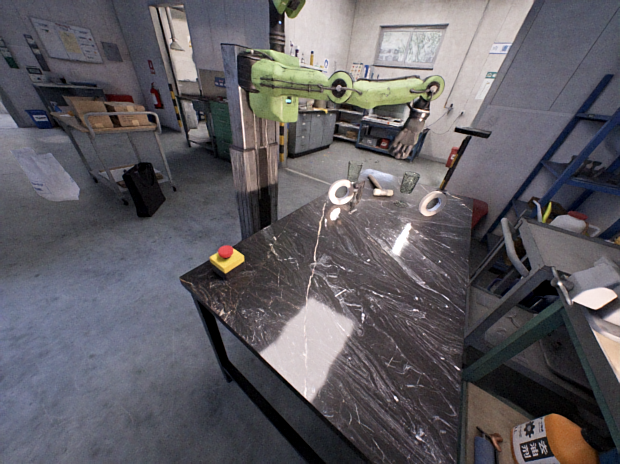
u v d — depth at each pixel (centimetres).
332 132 483.2
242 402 96.7
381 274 66.8
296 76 68.8
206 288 56.1
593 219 155.8
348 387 40.8
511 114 177.5
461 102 431.7
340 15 434.8
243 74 71.8
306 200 269.6
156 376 101.7
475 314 114.2
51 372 99.4
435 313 56.8
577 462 62.3
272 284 59.3
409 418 37.8
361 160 448.3
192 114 512.6
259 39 278.2
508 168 193.2
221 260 57.8
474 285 130.6
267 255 68.8
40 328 114.5
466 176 213.8
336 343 47.5
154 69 443.8
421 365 45.4
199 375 103.6
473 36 381.5
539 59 157.6
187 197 245.6
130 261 158.4
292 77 69.2
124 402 93.0
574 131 162.9
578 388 88.9
